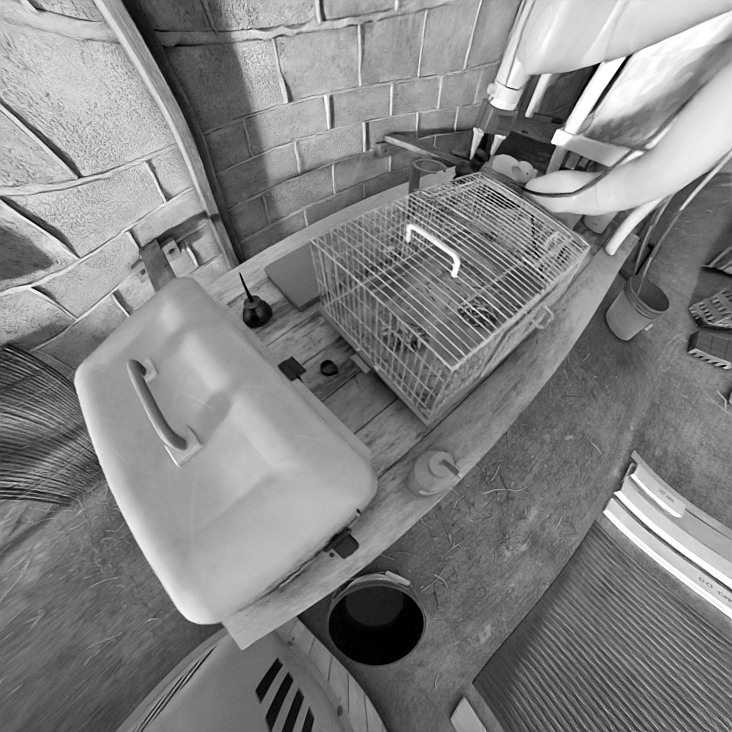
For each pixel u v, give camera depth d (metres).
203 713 0.430
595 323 1.715
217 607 0.249
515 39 0.470
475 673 0.924
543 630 0.979
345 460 0.321
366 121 1.234
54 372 0.947
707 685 0.932
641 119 0.661
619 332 1.632
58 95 0.622
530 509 1.247
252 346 0.402
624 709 0.890
